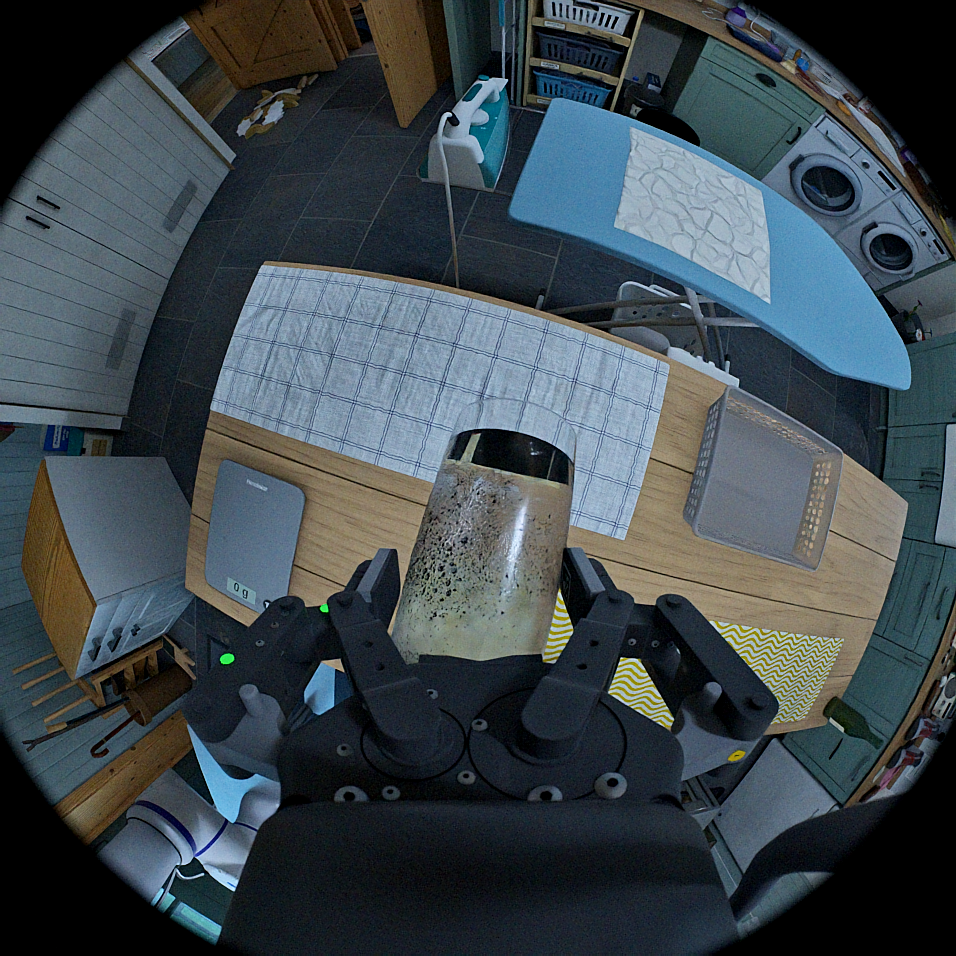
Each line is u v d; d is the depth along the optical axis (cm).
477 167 41.5
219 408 51.3
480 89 34.0
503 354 49.3
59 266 65.5
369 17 57.4
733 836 100.7
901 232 62.7
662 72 103.6
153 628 124.7
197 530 52.4
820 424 129.3
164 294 144.5
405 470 50.2
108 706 85.6
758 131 82.3
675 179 45.1
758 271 44.8
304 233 139.5
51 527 67.1
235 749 5.4
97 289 95.5
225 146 121.4
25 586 102.8
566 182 46.3
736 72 55.4
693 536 48.6
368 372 50.2
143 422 146.0
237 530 50.0
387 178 137.1
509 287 135.9
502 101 39.9
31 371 70.5
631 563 49.1
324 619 10.6
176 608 134.8
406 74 102.8
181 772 107.8
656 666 9.9
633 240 46.1
